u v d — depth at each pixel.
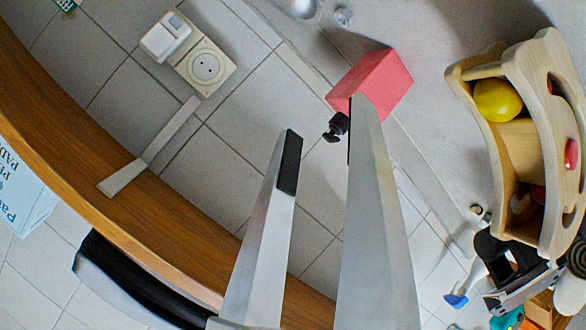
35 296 0.436
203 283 0.301
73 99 0.416
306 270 0.626
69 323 0.473
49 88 0.349
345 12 0.392
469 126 0.404
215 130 0.510
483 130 0.235
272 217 0.108
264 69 0.515
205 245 0.401
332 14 0.439
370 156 0.082
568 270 0.287
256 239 0.103
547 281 0.323
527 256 0.355
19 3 0.327
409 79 0.422
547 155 0.173
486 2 0.210
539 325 0.750
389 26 0.362
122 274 0.294
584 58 0.153
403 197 0.671
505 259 0.445
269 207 0.108
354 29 0.433
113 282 0.265
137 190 0.368
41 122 0.263
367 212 0.072
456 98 0.378
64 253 0.453
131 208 0.312
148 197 0.380
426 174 0.656
